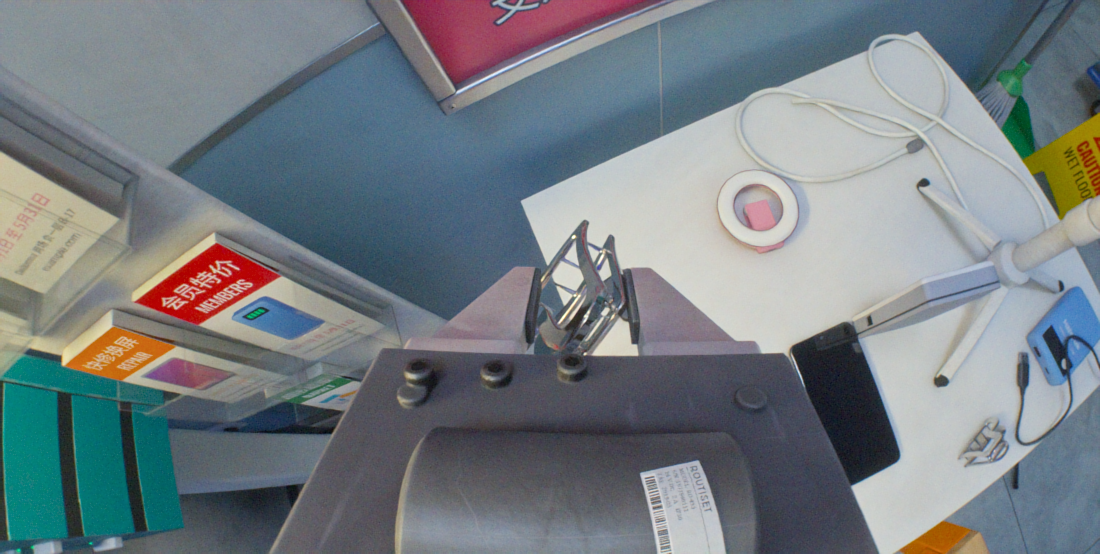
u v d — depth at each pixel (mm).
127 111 267
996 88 703
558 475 55
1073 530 635
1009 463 293
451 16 323
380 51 333
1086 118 934
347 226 520
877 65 461
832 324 393
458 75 380
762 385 83
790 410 76
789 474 63
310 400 576
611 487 53
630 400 83
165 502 439
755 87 561
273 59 298
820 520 55
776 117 474
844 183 431
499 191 577
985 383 327
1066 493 679
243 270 283
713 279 438
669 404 81
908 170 414
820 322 397
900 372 359
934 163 408
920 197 402
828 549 51
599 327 143
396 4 285
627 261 466
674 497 50
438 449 59
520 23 352
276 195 425
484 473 55
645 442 60
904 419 345
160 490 441
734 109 490
